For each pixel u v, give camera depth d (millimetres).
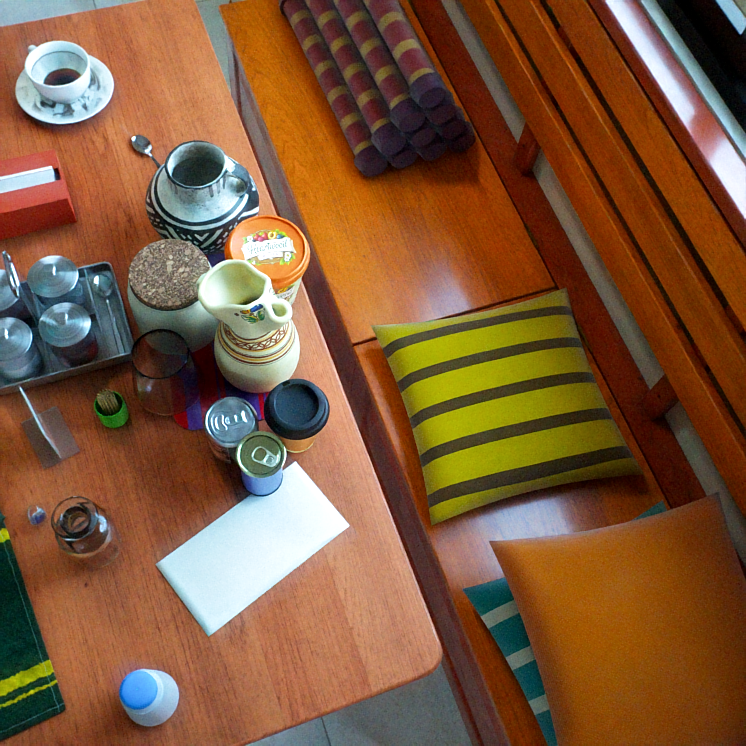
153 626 1066
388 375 1592
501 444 1443
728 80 1230
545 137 1632
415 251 1715
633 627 1219
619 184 1438
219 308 1035
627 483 1538
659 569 1266
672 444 1579
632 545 1291
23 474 1135
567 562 1274
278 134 1813
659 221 1360
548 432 1461
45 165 1277
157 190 1222
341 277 1675
